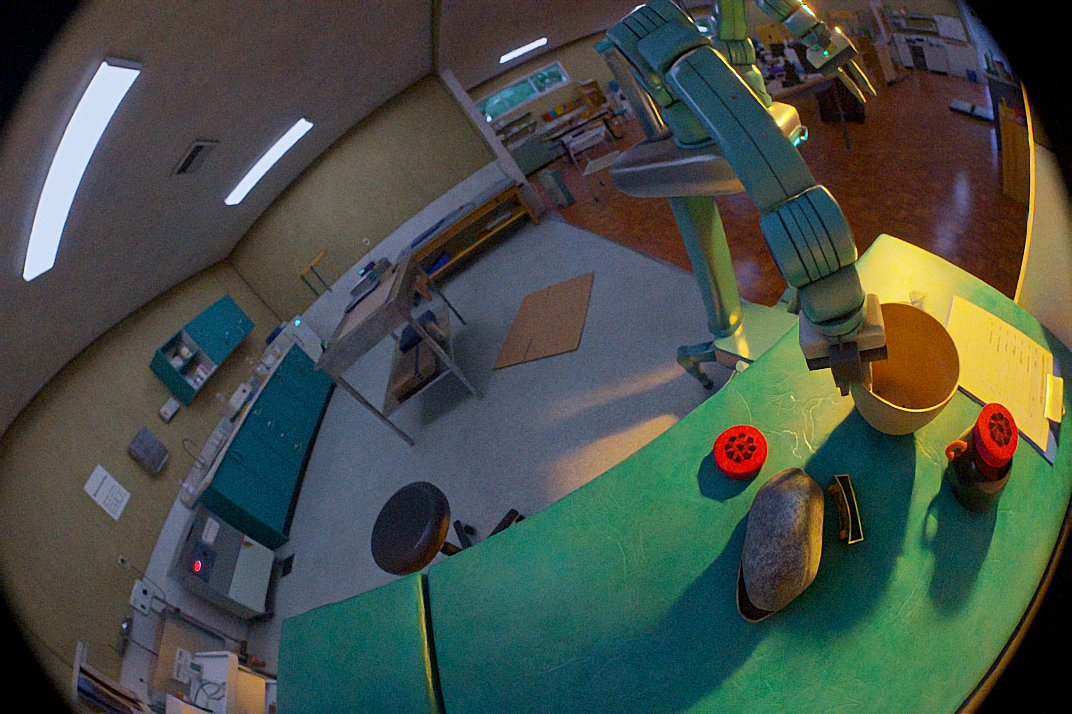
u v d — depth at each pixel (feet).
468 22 9.847
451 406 7.695
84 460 3.195
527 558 1.599
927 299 1.002
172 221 5.677
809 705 0.433
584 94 24.889
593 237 10.154
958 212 2.332
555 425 5.547
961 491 0.438
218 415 9.053
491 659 1.238
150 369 6.741
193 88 2.655
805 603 0.746
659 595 1.128
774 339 3.225
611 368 5.759
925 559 0.469
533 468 5.142
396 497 3.598
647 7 0.697
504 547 1.721
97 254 3.050
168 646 2.384
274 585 6.294
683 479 1.458
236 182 7.672
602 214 11.241
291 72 4.867
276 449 9.006
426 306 14.643
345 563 5.685
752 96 0.572
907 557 0.543
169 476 5.966
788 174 0.593
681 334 5.361
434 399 8.360
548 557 1.543
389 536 3.183
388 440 8.209
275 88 4.981
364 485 7.353
